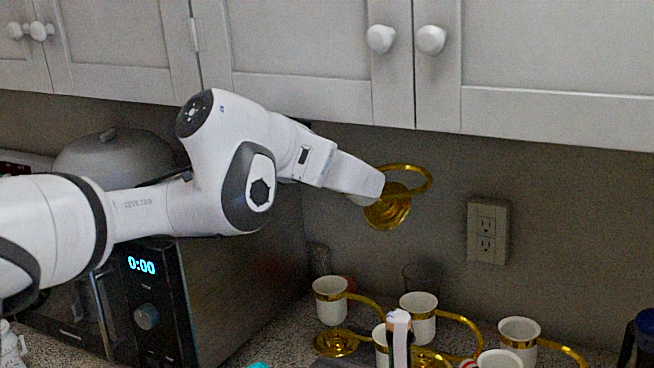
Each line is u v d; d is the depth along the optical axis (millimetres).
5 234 554
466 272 1254
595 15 683
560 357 1147
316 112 908
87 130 1719
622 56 684
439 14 764
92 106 1673
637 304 1097
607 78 699
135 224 789
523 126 759
